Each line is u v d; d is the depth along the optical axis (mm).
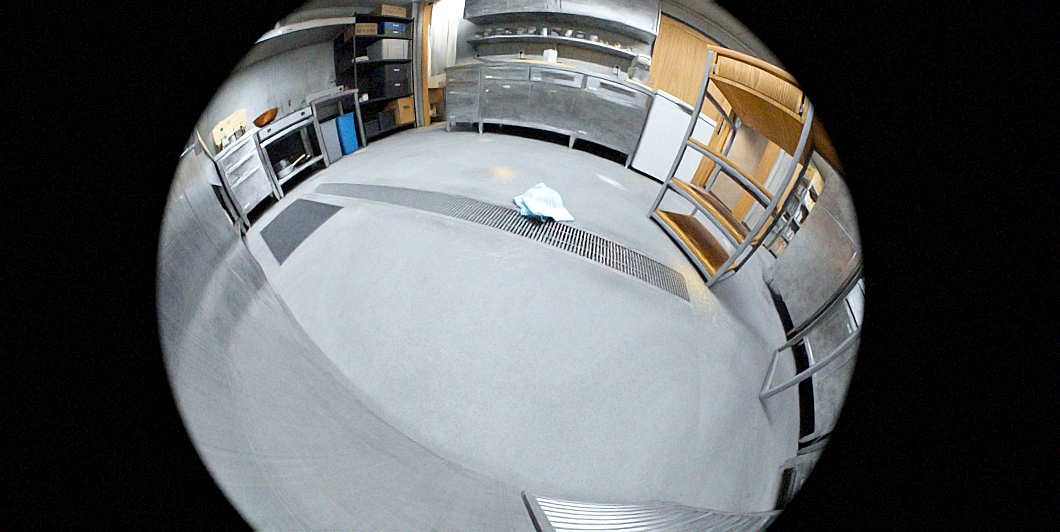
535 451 264
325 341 332
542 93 1176
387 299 423
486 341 388
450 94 1328
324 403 110
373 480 61
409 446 153
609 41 714
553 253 561
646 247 643
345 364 313
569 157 1281
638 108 938
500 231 603
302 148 1047
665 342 405
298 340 197
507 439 276
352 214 646
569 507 123
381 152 1301
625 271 547
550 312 441
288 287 399
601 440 274
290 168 850
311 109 676
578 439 278
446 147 1258
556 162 1139
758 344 388
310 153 1162
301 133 895
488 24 827
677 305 483
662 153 1117
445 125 2204
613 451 258
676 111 772
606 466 239
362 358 330
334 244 530
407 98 1700
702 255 577
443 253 527
